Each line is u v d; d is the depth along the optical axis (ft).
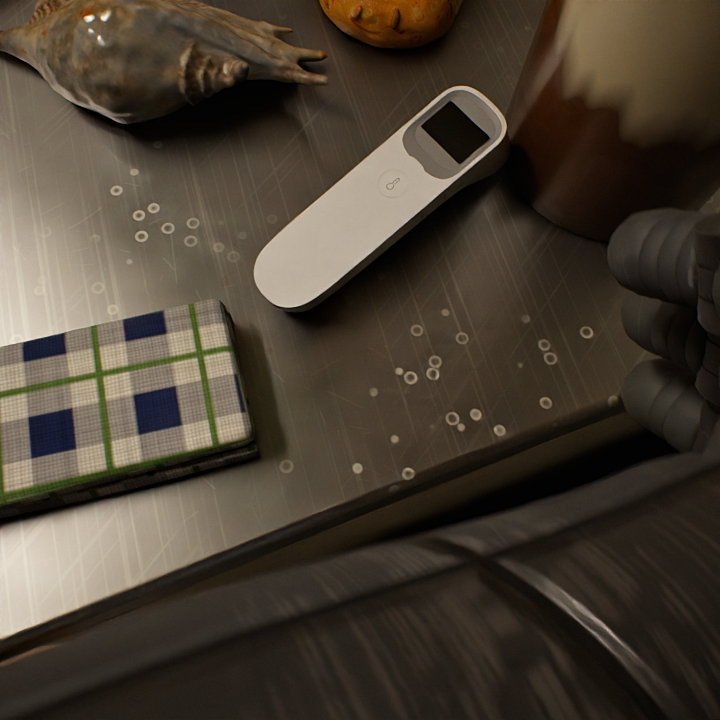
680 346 0.358
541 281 1.108
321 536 1.102
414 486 0.997
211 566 0.940
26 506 0.913
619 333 1.081
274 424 1.003
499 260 1.119
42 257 1.084
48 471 0.892
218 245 1.106
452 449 1.001
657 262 0.294
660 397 0.412
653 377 0.420
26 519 0.940
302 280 1.007
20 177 1.135
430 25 1.216
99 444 0.907
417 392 1.030
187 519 0.949
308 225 1.025
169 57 1.068
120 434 0.913
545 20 0.961
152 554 0.931
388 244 1.023
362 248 1.006
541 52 0.978
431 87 1.241
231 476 0.973
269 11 1.289
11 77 1.208
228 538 0.942
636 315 0.380
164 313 0.981
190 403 0.933
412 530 1.714
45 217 1.110
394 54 1.265
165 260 1.092
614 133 0.927
